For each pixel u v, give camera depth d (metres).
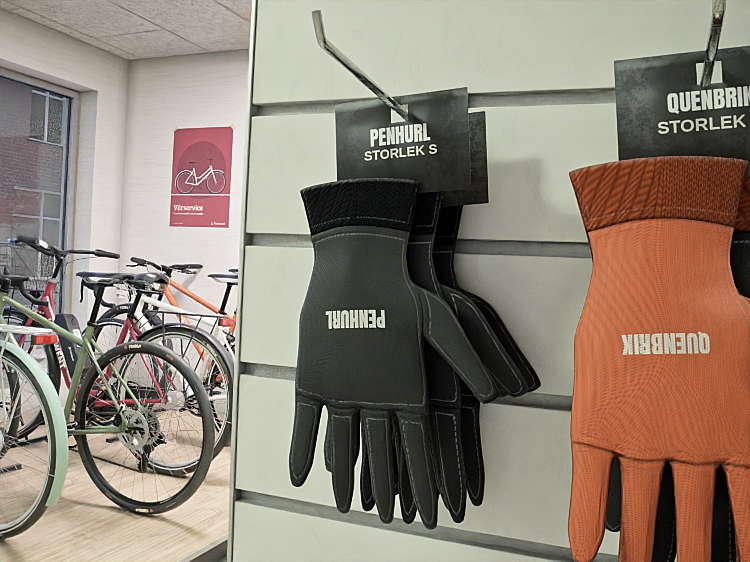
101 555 2.434
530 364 0.488
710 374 0.309
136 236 5.248
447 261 0.477
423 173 0.429
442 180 0.425
